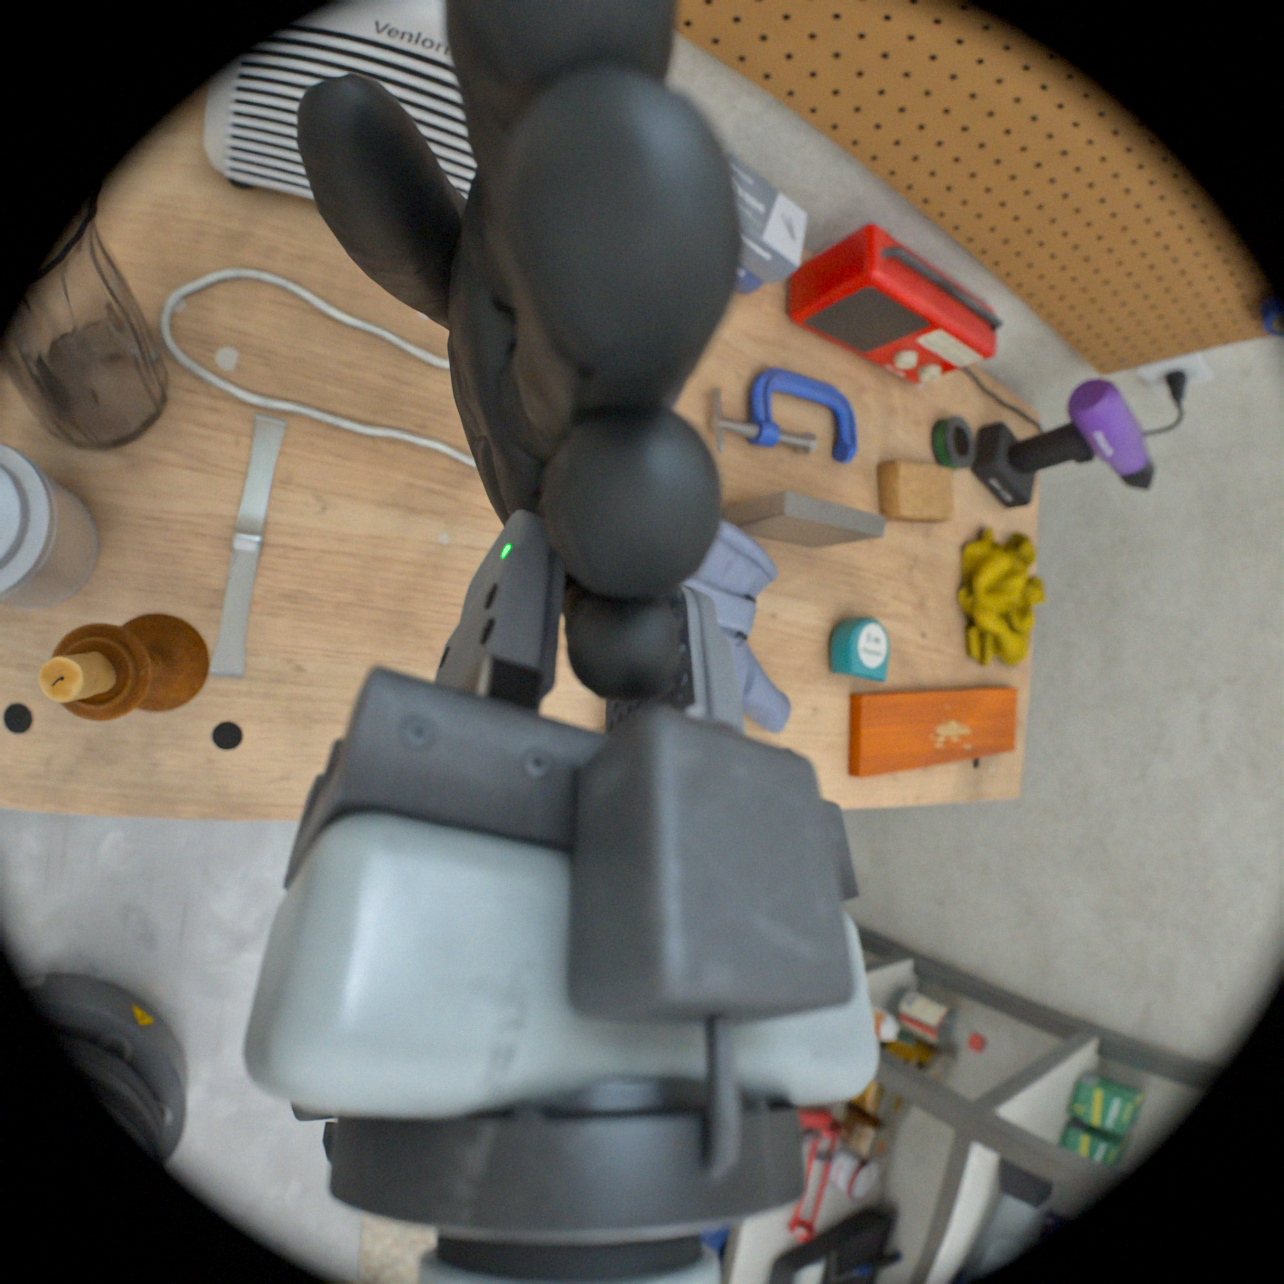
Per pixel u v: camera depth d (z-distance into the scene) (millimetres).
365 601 413
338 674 404
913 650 734
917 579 738
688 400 555
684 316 55
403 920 68
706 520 76
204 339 355
